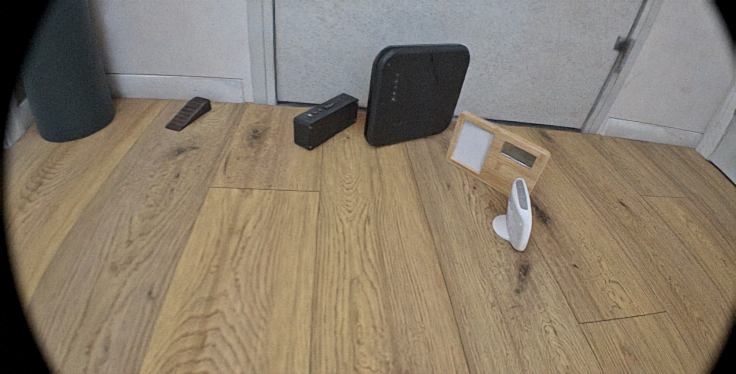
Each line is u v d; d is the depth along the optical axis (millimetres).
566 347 444
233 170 635
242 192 592
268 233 529
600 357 436
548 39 822
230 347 384
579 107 964
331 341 410
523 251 580
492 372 406
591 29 811
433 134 845
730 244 685
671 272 586
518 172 659
